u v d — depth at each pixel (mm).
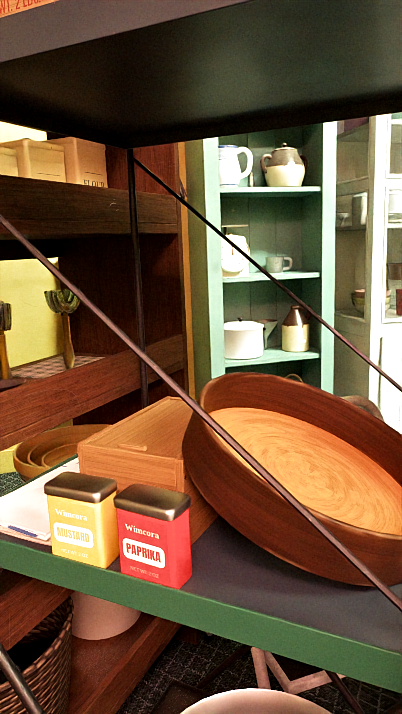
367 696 1139
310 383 2570
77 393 849
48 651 870
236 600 434
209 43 430
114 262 1184
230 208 2396
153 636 1109
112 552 488
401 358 2298
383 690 1152
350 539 396
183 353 1154
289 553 408
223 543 517
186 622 438
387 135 2101
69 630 946
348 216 2554
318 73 519
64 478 495
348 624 402
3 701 813
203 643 1306
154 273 1145
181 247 1118
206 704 788
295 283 2550
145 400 872
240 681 1189
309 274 2288
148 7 349
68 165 1041
